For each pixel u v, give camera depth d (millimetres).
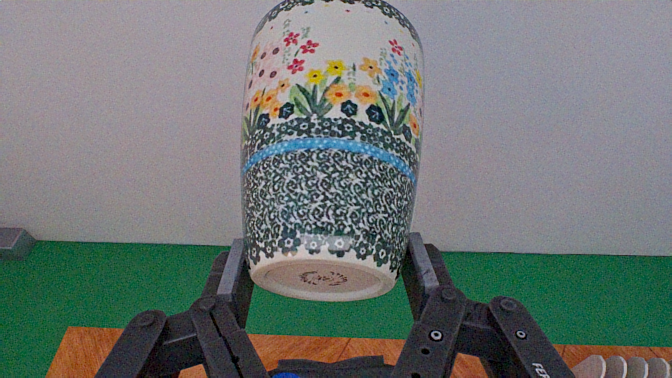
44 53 377
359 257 140
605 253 593
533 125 417
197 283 582
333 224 139
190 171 495
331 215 140
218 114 424
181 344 134
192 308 138
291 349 520
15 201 559
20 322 550
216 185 513
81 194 540
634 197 496
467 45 353
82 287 581
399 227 153
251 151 162
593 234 558
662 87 375
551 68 366
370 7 176
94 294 574
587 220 535
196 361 140
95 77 395
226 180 505
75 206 561
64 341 532
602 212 521
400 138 161
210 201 539
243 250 168
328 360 510
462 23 338
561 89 382
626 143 430
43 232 617
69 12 345
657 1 316
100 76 394
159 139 456
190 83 396
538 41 347
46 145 471
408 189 161
